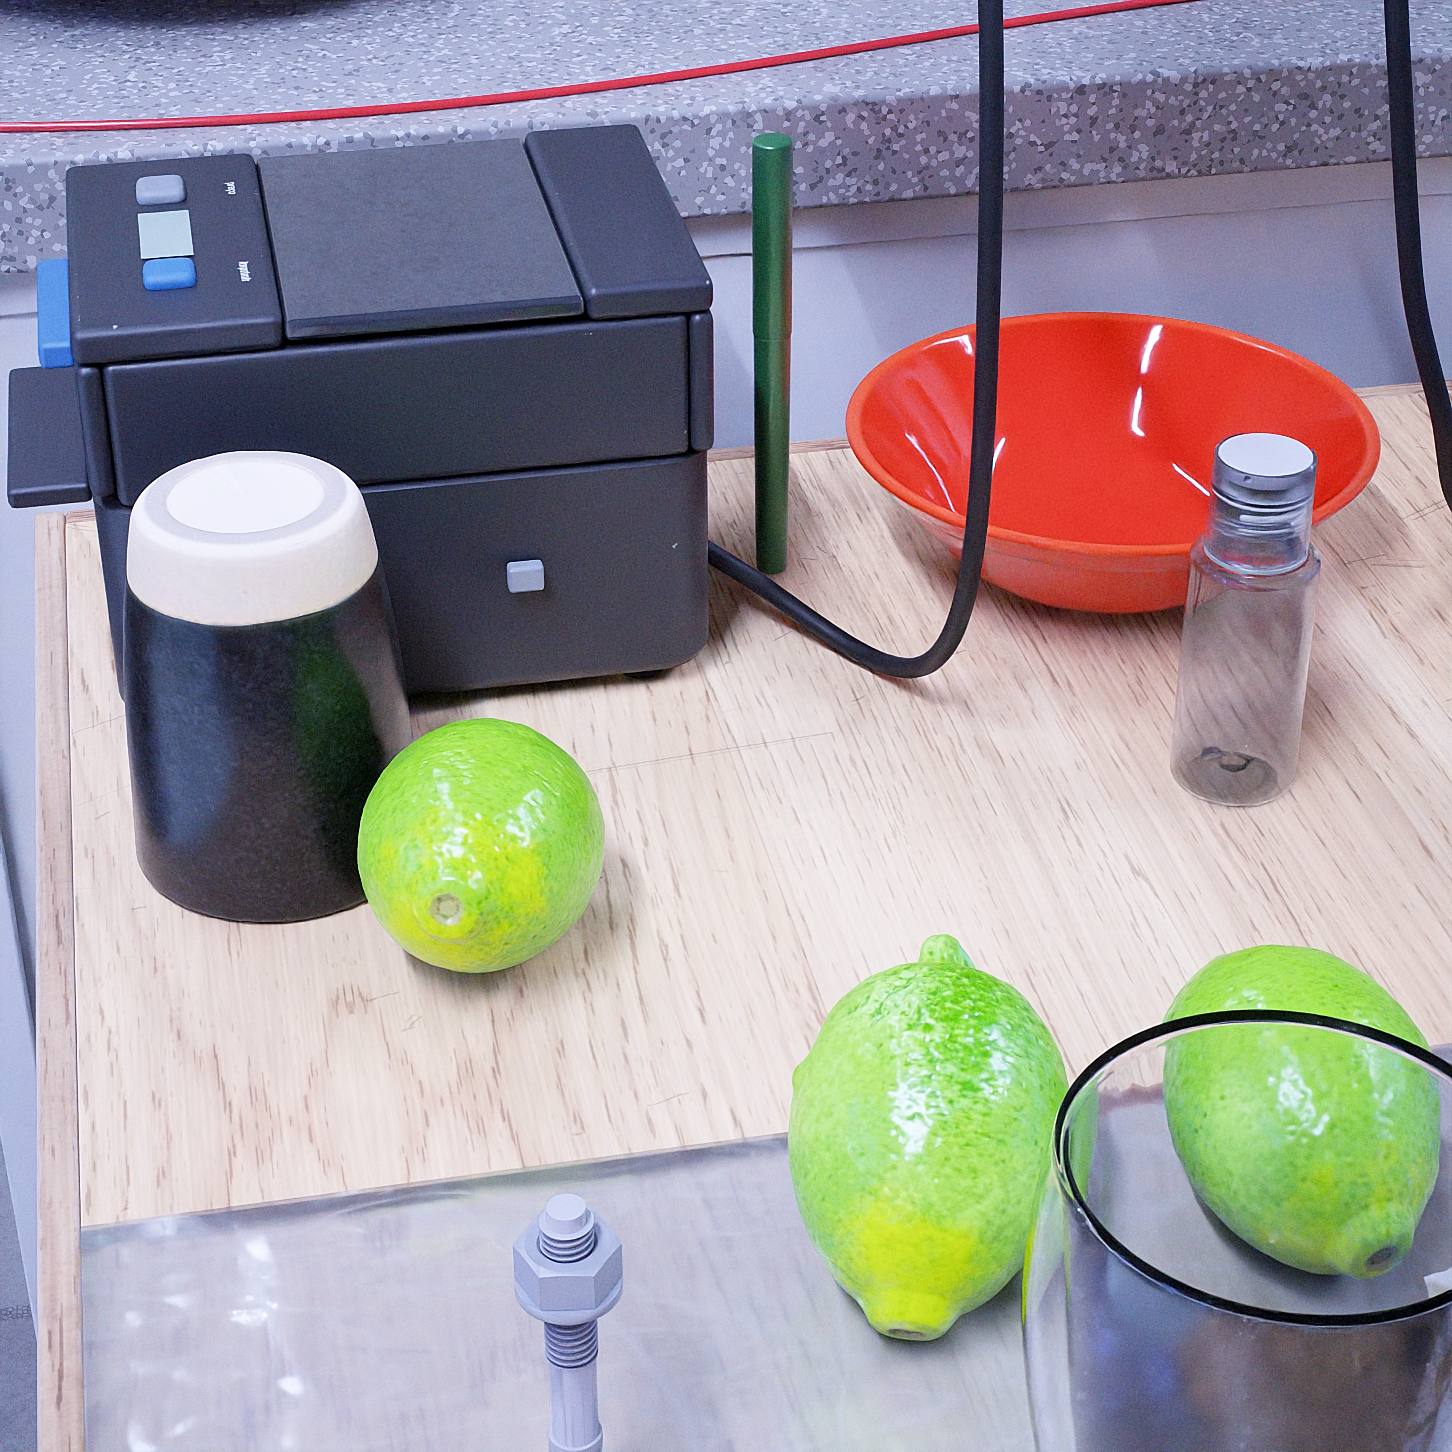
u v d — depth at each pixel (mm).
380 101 976
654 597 832
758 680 855
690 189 985
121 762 820
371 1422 608
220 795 735
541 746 720
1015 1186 605
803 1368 620
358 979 735
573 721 837
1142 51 1014
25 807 1075
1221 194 1036
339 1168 675
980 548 773
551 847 700
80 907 762
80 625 884
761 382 872
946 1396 613
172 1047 713
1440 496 949
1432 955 741
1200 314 1062
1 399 989
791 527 934
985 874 772
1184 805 799
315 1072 704
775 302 856
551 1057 709
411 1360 623
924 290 1035
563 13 1050
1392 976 734
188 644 717
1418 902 761
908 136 990
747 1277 644
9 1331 1758
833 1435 604
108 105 974
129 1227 658
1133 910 758
